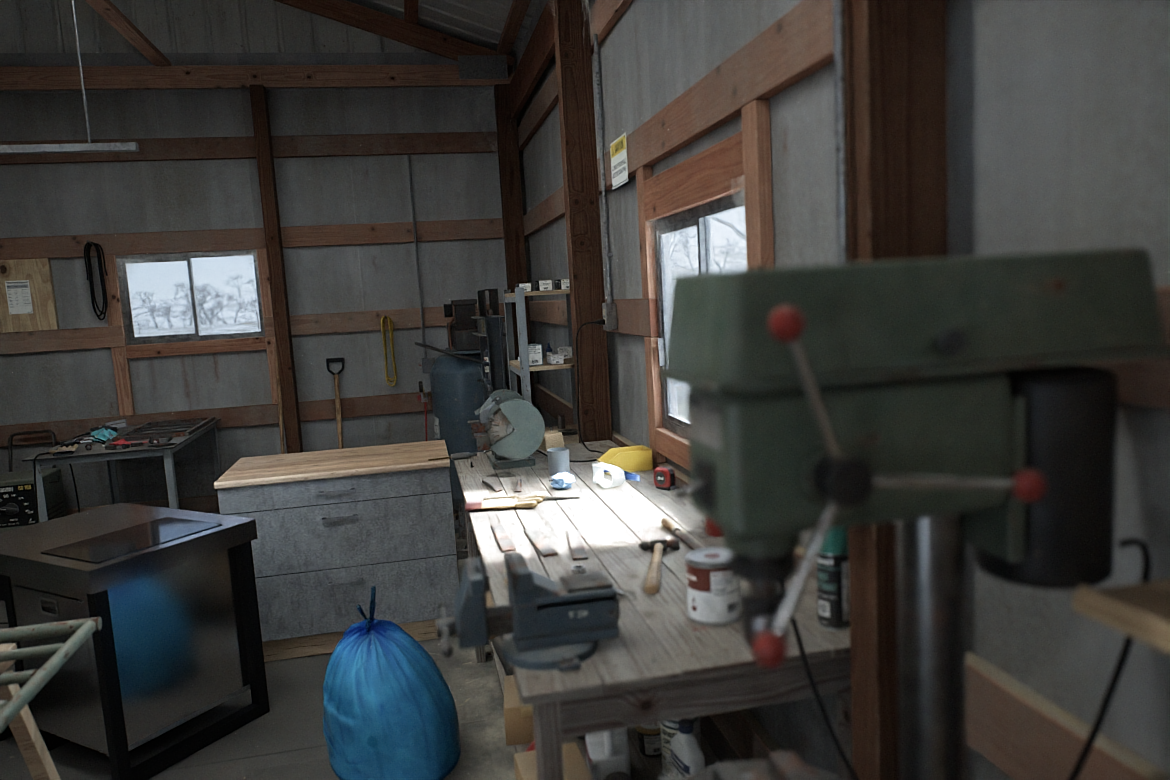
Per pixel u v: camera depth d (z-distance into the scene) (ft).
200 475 19.299
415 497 12.480
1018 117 4.001
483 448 10.436
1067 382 2.928
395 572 12.542
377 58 19.099
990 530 3.070
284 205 19.036
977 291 2.738
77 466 18.749
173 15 18.244
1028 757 4.107
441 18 18.440
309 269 19.294
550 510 8.479
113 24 15.258
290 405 18.969
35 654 6.974
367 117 19.192
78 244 18.152
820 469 2.639
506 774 9.066
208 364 19.074
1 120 17.719
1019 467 2.947
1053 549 3.007
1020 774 4.175
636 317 10.571
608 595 5.028
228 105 18.576
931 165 4.308
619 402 12.392
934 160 4.308
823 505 2.764
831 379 2.638
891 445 2.791
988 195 4.250
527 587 4.862
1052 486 2.981
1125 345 2.848
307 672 11.910
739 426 2.683
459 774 9.119
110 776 9.491
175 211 18.591
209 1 18.351
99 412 18.720
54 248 18.067
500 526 7.915
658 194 9.248
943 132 4.301
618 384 12.361
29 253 17.980
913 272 2.694
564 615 4.986
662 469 9.039
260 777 9.290
